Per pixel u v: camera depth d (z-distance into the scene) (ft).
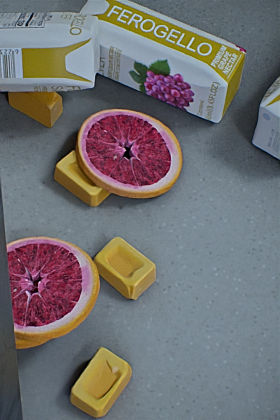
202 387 1.860
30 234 2.019
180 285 1.966
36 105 2.119
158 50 2.074
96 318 1.928
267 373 1.875
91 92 2.199
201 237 2.020
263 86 2.215
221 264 1.990
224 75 2.053
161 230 2.027
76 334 1.911
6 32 1.999
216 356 1.891
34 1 2.332
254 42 2.278
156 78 2.108
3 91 2.061
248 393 1.855
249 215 2.047
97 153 2.051
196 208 2.054
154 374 1.872
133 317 1.930
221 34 2.288
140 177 2.042
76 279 1.846
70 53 1.986
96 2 2.140
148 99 2.192
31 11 2.316
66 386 1.858
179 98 2.122
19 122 2.157
